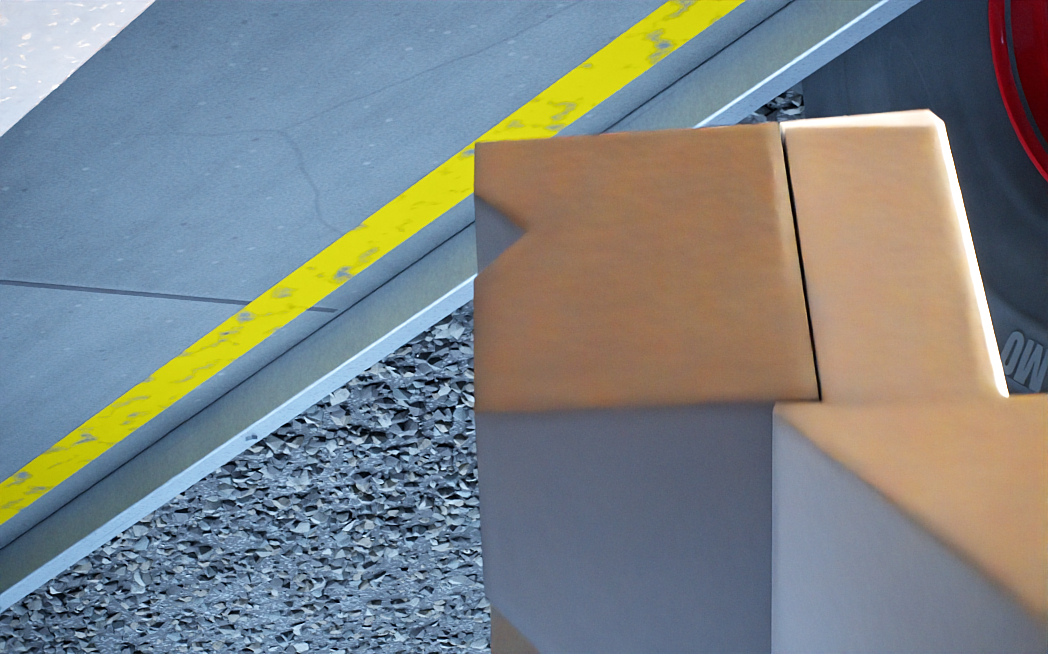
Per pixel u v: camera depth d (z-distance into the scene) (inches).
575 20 117.78
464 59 118.95
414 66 118.62
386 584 252.26
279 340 142.72
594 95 124.47
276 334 141.93
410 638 270.78
